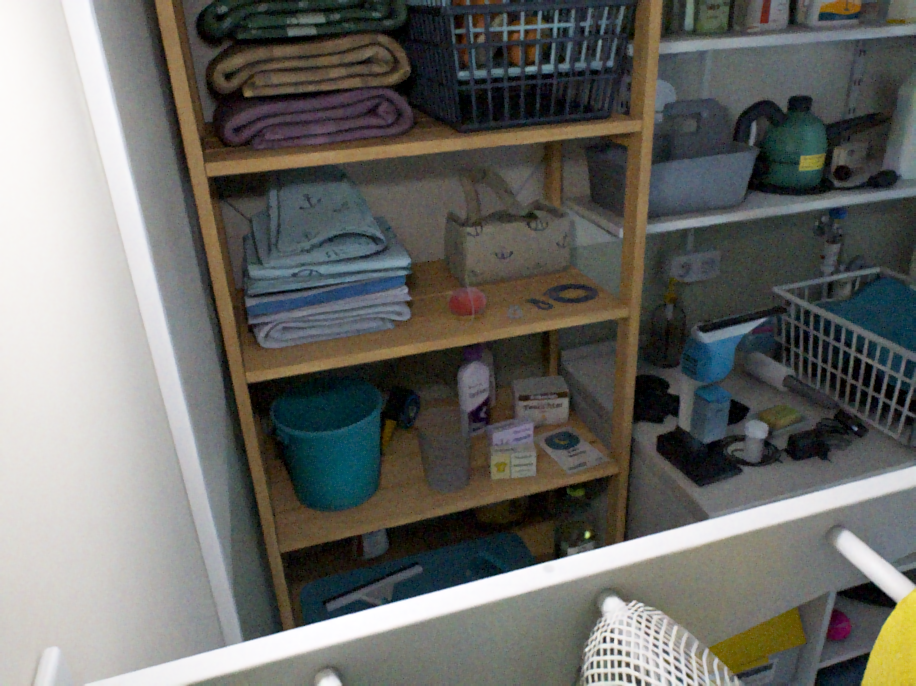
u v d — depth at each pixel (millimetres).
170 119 1000
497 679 237
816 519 253
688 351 1267
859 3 1399
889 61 1708
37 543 216
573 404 1727
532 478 1414
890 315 1509
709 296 1832
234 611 588
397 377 1657
